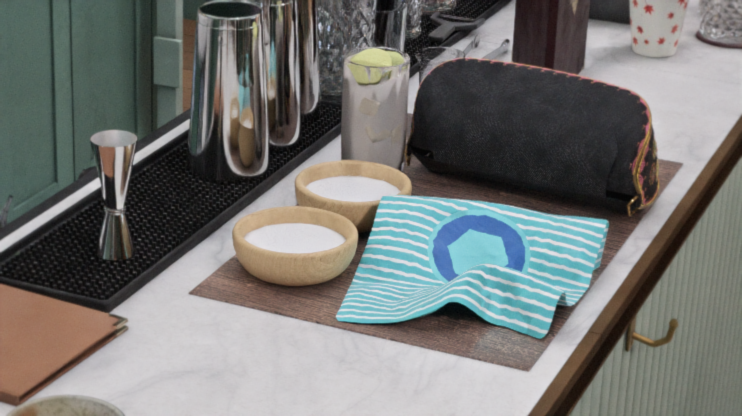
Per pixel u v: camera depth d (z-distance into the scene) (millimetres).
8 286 1689
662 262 1877
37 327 1616
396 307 1688
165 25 4446
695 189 2004
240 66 1901
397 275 1756
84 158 4319
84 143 4305
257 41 1905
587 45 2466
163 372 1572
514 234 1784
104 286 1712
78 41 4191
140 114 4537
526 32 2299
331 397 1543
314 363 1598
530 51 2282
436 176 2005
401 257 1760
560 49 2235
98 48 4298
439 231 1784
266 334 1645
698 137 2157
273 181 1962
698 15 2617
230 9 1913
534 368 1606
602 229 1776
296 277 1706
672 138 2150
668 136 2156
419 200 1798
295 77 2018
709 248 2510
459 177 2005
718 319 2702
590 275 1753
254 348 1620
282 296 1714
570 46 2282
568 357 1628
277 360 1600
